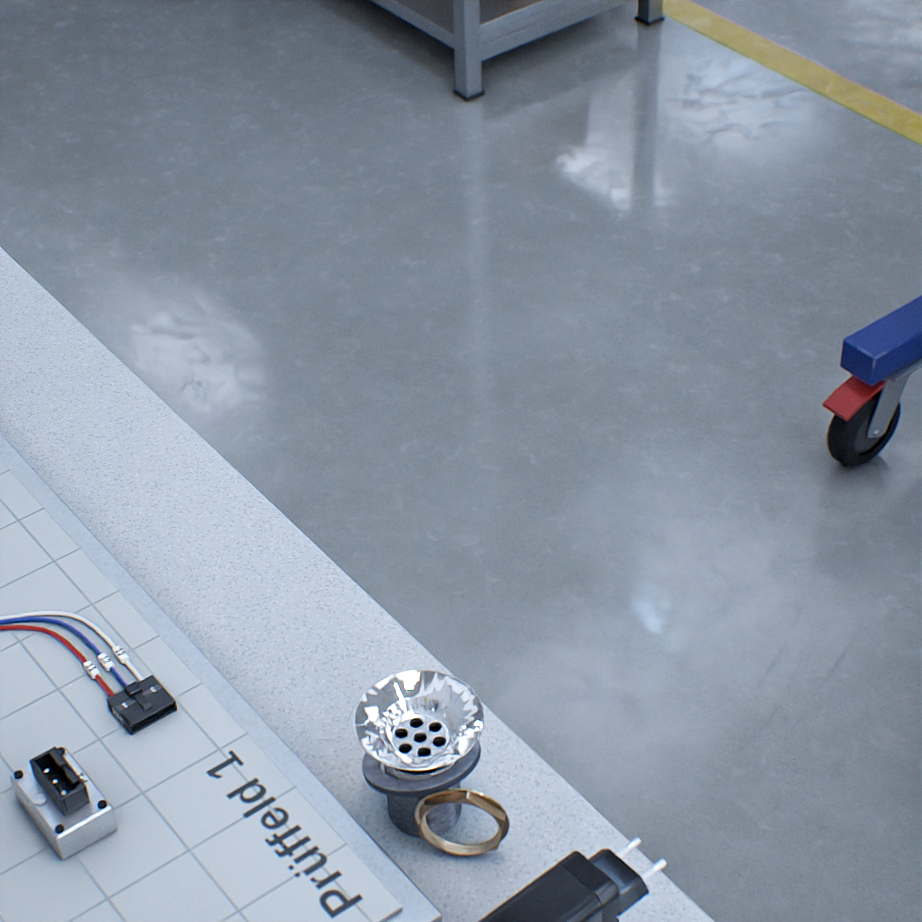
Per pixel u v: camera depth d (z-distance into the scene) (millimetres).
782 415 2664
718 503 2521
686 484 2554
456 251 3026
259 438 2666
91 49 3629
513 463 2602
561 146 3275
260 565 1177
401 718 990
